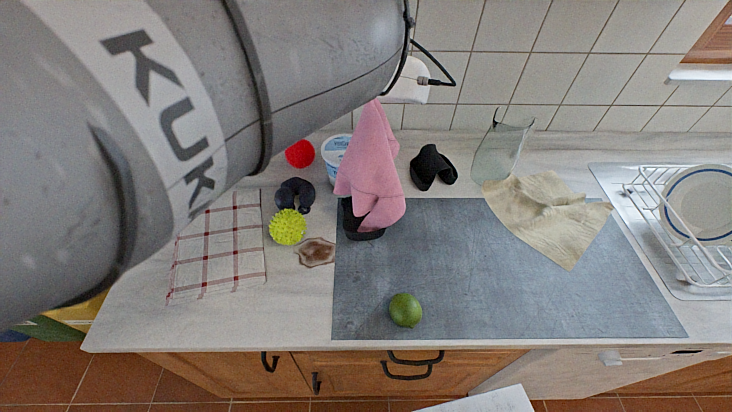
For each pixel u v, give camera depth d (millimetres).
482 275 743
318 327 664
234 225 814
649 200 899
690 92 904
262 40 147
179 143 119
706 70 890
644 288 730
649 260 778
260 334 653
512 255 778
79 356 1448
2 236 76
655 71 854
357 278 733
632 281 740
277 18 152
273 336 651
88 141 92
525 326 671
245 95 145
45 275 89
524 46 798
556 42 792
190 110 121
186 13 122
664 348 704
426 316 680
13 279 81
